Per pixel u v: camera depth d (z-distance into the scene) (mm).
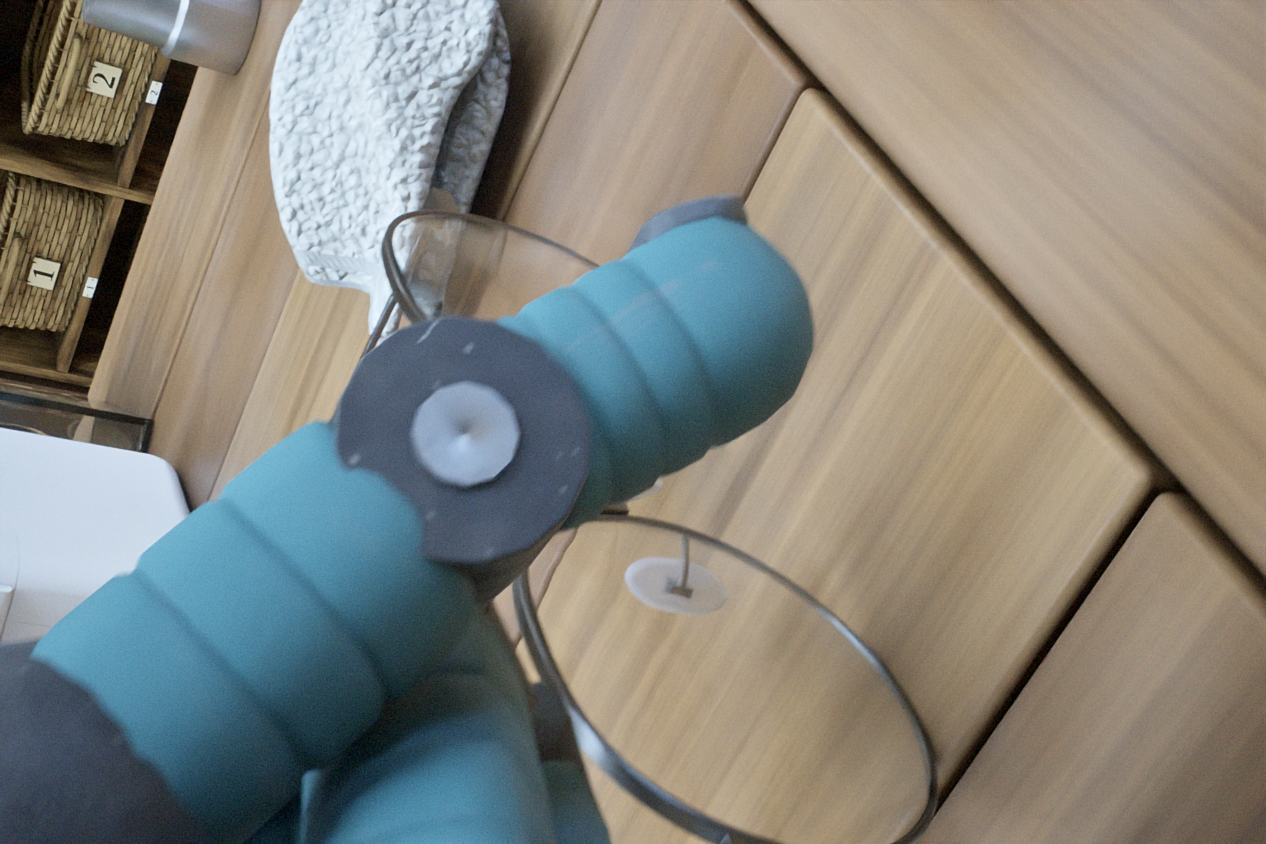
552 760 122
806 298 104
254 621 87
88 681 85
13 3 2869
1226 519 151
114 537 420
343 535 89
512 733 100
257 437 416
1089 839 158
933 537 186
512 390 94
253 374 431
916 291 197
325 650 88
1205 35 164
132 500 443
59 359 2846
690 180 250
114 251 3182
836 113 221
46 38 2838
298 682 88
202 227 508
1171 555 156
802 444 211
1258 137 156
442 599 92
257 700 87
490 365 95
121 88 2622
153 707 85
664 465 102
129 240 3178
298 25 311
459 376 94
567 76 298
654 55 268
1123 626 159
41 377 2843
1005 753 170
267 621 87
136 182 2730
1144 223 167
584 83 289
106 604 87
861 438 200
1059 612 168
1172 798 150
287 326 412
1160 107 168
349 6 311
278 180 308
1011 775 169
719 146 244
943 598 182
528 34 314
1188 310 159
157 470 465
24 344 2872
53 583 396
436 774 92
